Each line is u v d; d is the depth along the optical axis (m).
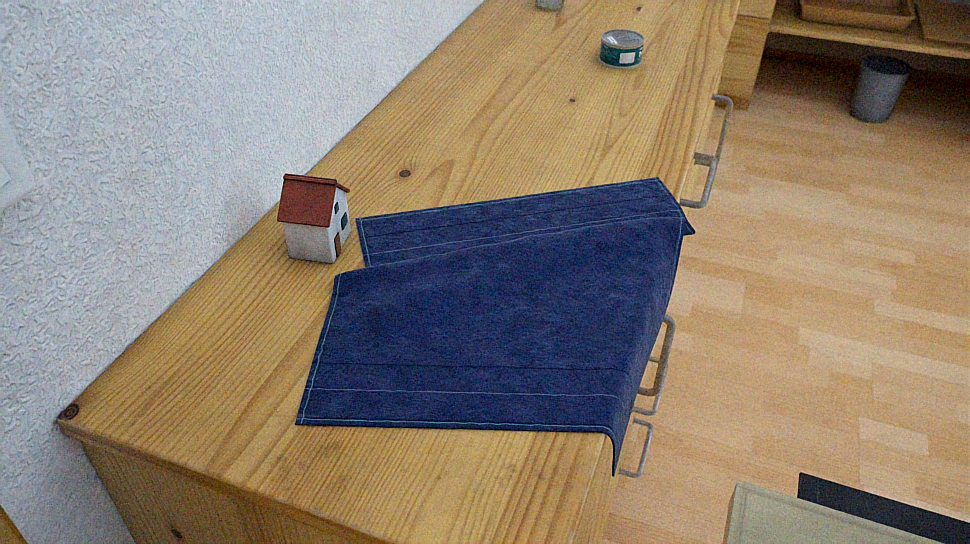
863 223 2.314
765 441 1.681
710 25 1.291
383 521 0.561
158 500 0.688
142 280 0.702
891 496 1.574
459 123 1.025
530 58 1.186
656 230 0.823
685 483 1.596
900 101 2.932
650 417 1.732
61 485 0.665
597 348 0.696
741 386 1.805
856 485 1.594
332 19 0.907
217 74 0.733
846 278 2.114
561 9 1.345
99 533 0.728
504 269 0.770
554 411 0.640
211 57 0.719
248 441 0.617
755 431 1.702
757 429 1.707
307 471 0.595
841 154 2.626
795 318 1.988
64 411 0.640
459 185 0.909
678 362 1.865
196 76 0.706
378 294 0.745
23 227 0.566
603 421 0.631
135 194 0.667
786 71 3.133
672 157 0.960
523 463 0.602
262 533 0.649
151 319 0.726
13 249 0.562
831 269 2.144
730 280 2.105
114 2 0.597
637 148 0.977
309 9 0.856
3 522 0.596
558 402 0.647
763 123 2.793
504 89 1.104
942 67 3.024
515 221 0.849
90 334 0.656
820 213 2.354
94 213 0.628
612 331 0.712
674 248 0.825
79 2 0.566
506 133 1.005
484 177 0.922
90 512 0.709
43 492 0.647
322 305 0.744
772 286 2.086
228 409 0.643
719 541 1.494
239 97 0.774
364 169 0.935
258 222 0.849
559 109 1.057
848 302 2.037
